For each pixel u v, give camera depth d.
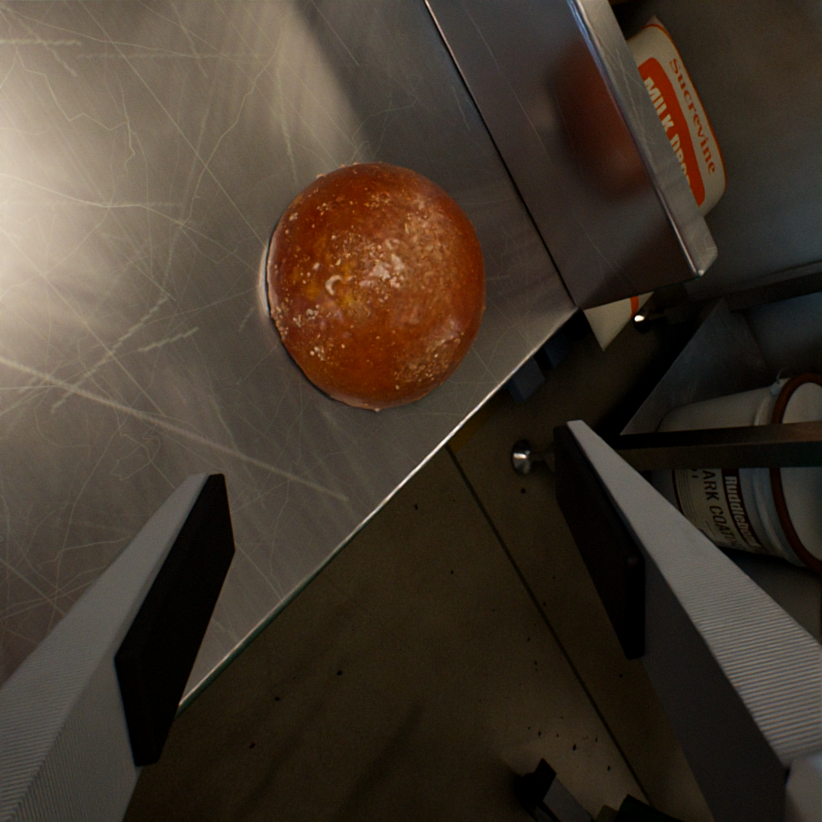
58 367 0.176
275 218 0.221
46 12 0.188
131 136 0.197
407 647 1.118
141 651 0.059
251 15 0.227
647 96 0.251
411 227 0.212
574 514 0.088
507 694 1.229
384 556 1.117
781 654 0.053
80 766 0.051
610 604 0.074
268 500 0.205
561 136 0.264
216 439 0.198
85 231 0.185
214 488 0.084
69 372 0.177
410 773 1.086
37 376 0.173
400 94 0.262
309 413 0.218
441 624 1.165
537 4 0.243
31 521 0.167
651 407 1.230
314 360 0.210
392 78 0.261
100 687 0.055
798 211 1.343
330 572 1.054
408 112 0.263
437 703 1.136
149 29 0.205
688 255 0.254
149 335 0.191
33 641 0.164
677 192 0.253
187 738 0.894
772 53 1.233
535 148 0.275
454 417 0.254
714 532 1.120
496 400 1.322
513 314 0.281
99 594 0.064
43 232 0.179
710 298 1.474
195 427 0.195
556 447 0.096
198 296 0.201
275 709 0.970
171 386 0.193
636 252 0.268
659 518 0.072
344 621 1.056
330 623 1.041
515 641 1.260
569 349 1.200
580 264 0.290
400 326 0.208
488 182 0.284
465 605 1.202
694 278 0.258
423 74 0.271
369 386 0.215
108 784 0.055
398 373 0.215
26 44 0.183
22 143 0.179
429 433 0.246
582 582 1.392
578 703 1.333
